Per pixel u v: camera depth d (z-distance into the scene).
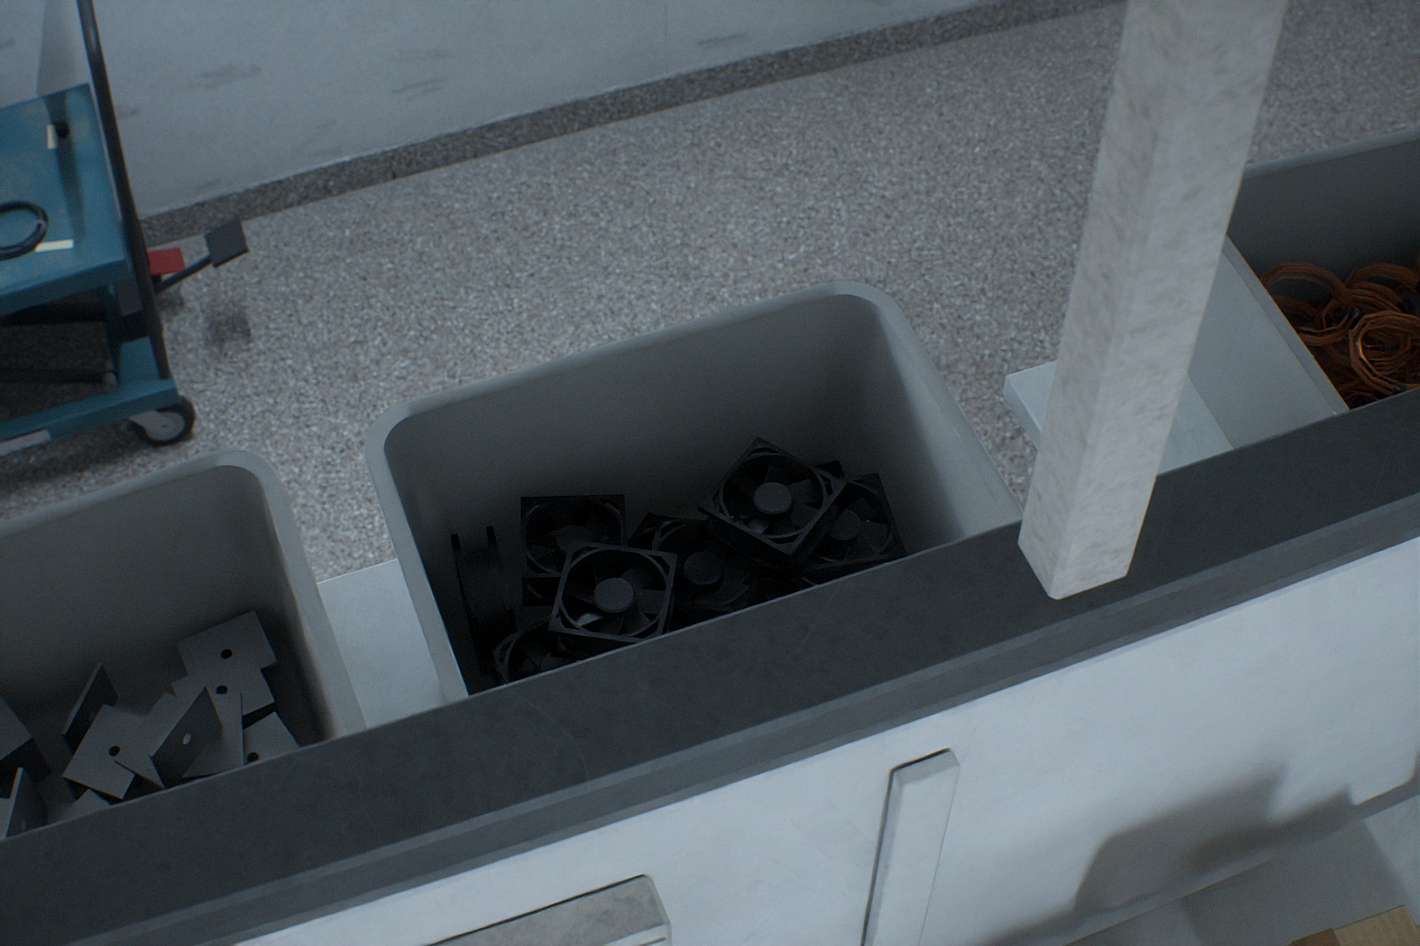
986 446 3.417
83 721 1.022
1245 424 1.156
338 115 3.689
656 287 3.663
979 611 0.787
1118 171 0.618
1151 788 0.962
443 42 3.651
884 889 0.895
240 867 0.709
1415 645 0.960
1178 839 1.039
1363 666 0.952
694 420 1.097
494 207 3.805
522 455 1.064
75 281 2.967
